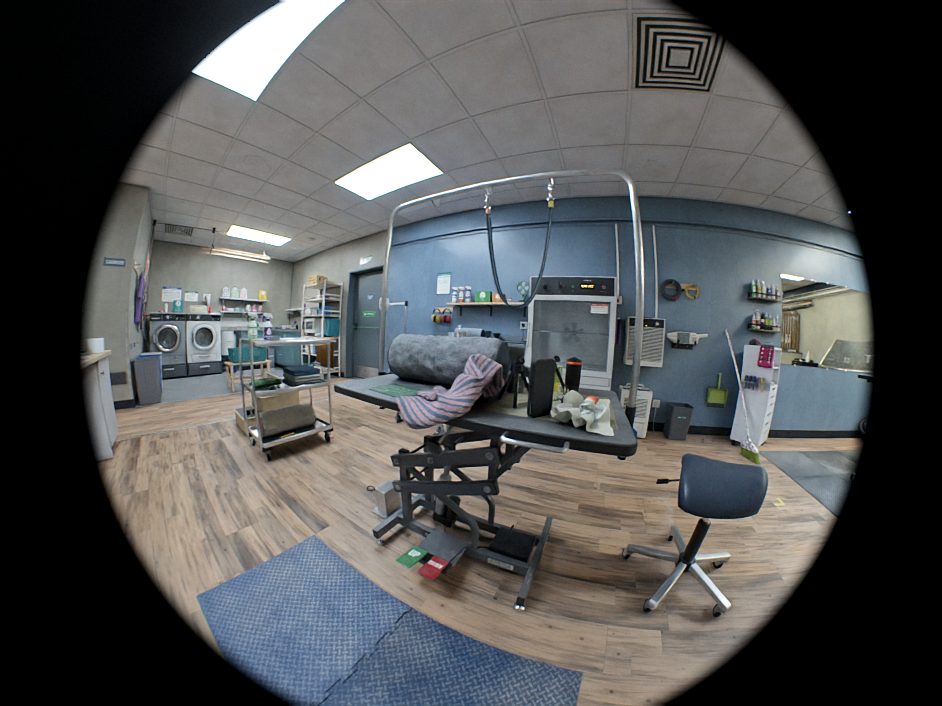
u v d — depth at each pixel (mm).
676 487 1289
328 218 3258
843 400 1115
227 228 2861
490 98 1301
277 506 980
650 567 727
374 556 838
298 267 5361
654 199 2206
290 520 915
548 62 933
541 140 1725
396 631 505
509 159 2054
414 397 753
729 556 556
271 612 424
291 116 1204
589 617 560
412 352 947
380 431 2244
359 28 648
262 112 1052
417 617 574
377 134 1648
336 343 4611
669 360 2283
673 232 2158
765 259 1656
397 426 2416
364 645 428
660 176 1826
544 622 568
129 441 842
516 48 859
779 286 1597
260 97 904
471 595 698
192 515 653
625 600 598
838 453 884
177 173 1219
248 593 450
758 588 388
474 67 1026
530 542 876
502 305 3028
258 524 809
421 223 3588
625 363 2329
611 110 1223
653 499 1216
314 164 1915
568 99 1218
